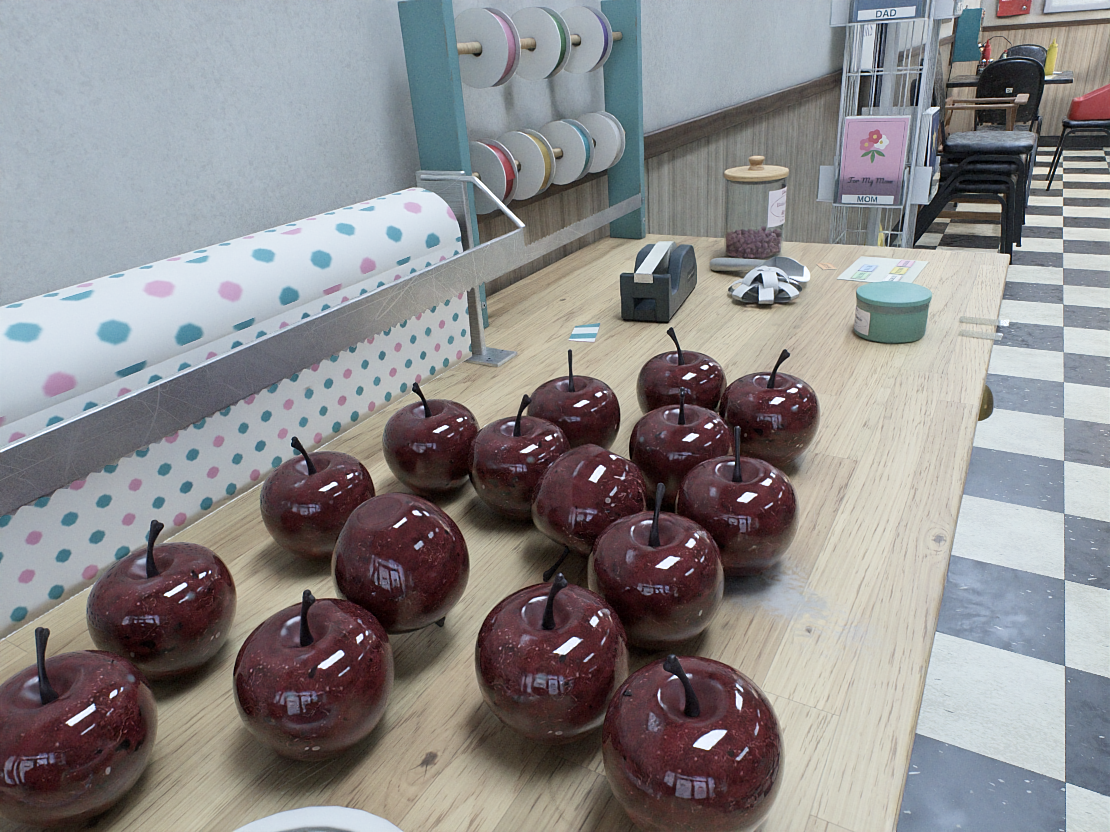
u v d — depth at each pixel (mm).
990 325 843
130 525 516
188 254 566
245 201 727
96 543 497
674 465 524
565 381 620
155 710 371
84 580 495
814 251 1162
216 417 558
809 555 504
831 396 713
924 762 1394
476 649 371
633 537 420
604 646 356
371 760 382
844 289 990
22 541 457
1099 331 3132
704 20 1601
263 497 508
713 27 1649
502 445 531
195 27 657
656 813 298
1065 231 4517
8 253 563
